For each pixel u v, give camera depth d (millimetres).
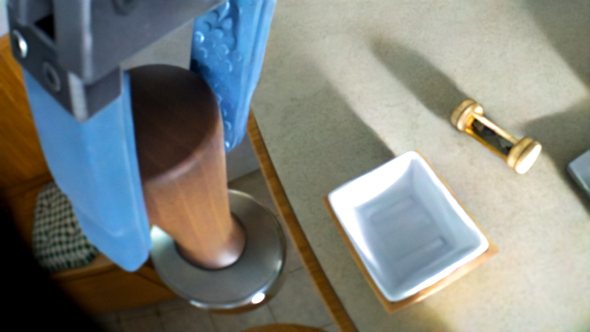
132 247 58
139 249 60
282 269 118
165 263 105
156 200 72
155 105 83
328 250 304
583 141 347
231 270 108
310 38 542
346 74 479
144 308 872
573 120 369
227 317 891
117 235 52
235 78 102
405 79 458
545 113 384
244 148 1307
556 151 346
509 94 414
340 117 428
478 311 238
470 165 356
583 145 343
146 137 75
